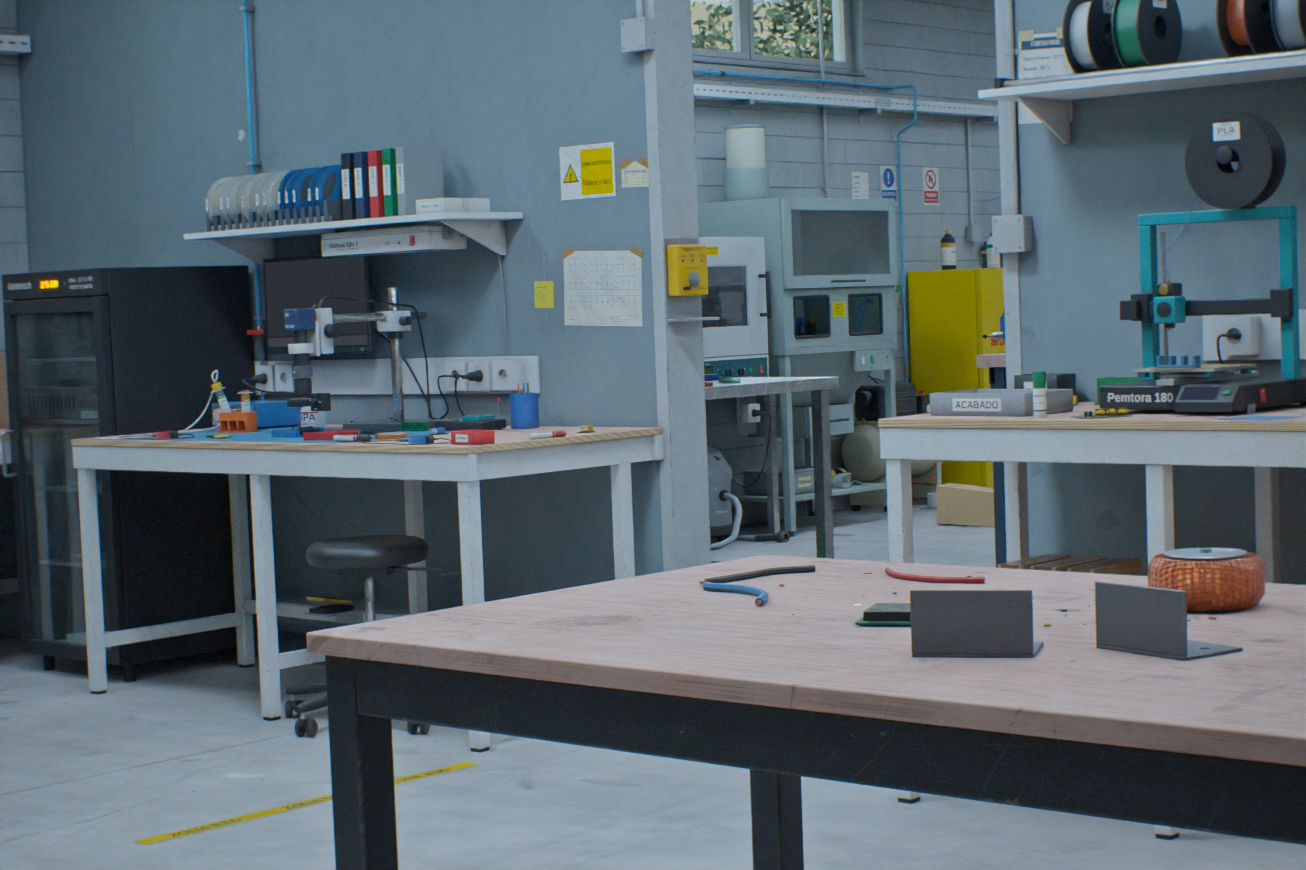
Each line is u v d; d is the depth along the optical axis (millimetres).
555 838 4760
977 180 12869
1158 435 4476
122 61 7766
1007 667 1598
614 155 6267
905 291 12351
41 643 7271
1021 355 5431
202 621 7135
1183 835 4566
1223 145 4686
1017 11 5371
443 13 6684
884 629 1804
